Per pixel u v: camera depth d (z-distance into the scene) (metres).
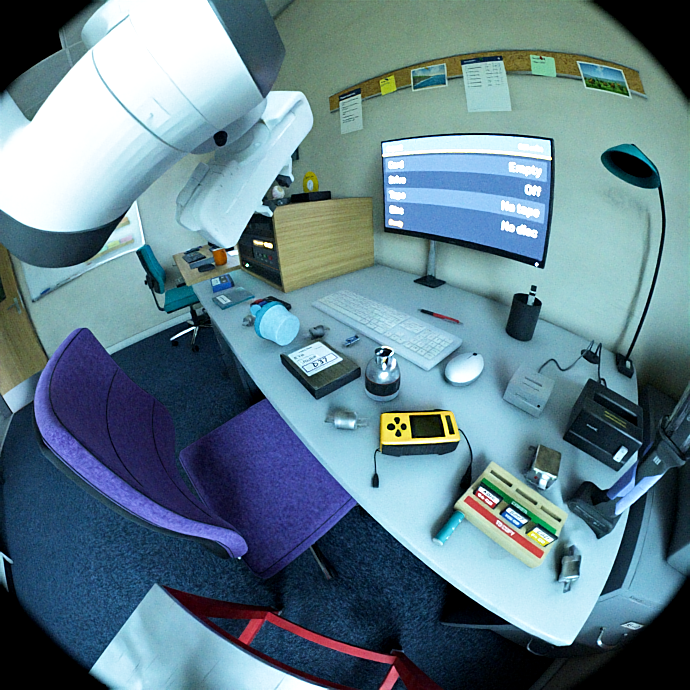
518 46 0.268
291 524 0.484
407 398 0.447
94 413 0.271
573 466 0.266
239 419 0.765
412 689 0.113
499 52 0.324
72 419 0.186
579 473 0.252
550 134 0.397
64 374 0.239
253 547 0.429
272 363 0.561
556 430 0.332
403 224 0.784
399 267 1.081
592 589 0.094
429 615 0.496
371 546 0.771
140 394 0.478
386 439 0.342
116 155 0.057
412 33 0.457
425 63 0.516
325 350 0.545
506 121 0.475
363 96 0.774
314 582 0.651
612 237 0.391
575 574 0.117
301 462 0.638
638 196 0.271
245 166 0.211
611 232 0.388
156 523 0.213
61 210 0.055
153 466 0.338
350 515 0.892
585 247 0.472
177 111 0.059
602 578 0.097
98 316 1.851
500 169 0.467
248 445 0.687
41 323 1.365
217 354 1.944
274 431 0.731
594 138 0.297
